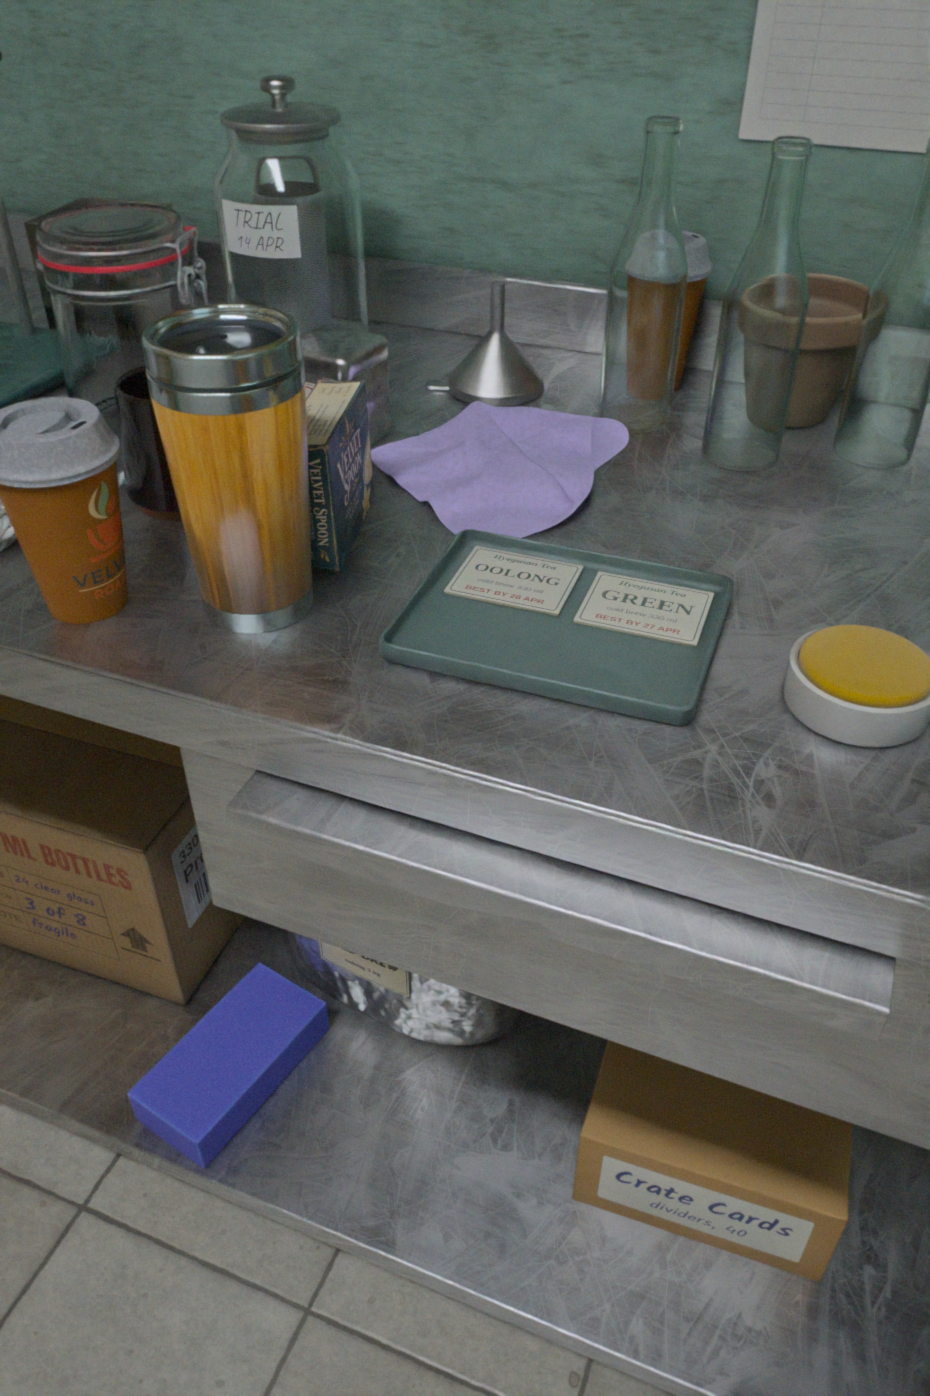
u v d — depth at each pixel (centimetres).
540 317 101.6
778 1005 52.8
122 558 66.0
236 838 68.2
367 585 69.9
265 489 59.5
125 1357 114.1
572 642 64.2
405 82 95.7
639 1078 104.3
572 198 96.0
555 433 85.6
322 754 59.4
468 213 100.3
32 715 125.7
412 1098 115.8
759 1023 59.3
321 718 59.2
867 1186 108.2
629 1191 102.4
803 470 82.8
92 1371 113.0
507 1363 113.7
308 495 63.4
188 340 58.5
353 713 59.6
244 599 63.8
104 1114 114.3
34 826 113.4
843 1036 57.3
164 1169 111.6
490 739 57.8
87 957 126.2
